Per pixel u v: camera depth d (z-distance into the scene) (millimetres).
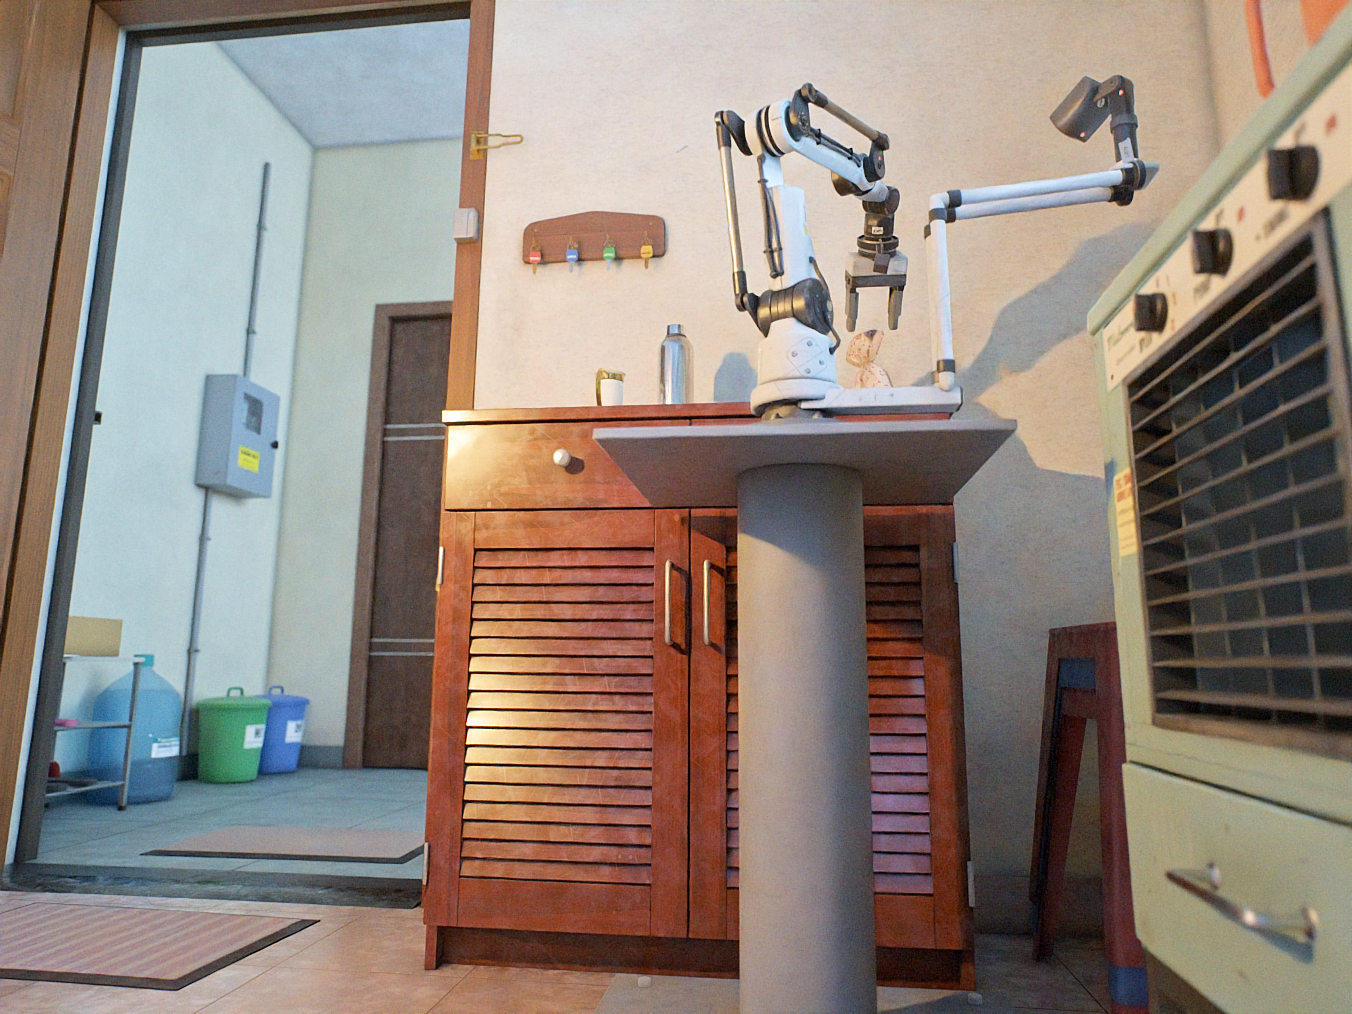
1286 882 641
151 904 1802
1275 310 696
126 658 2934
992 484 1815
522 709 1483
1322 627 651
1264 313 742
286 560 4362
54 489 2216
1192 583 846
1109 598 1746
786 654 1098
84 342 2413
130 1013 1249
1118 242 1874
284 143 4498
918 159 1964
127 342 3401
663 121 2060
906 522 1449
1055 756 1512
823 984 1024
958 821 1356
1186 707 872
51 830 2572
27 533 2135
